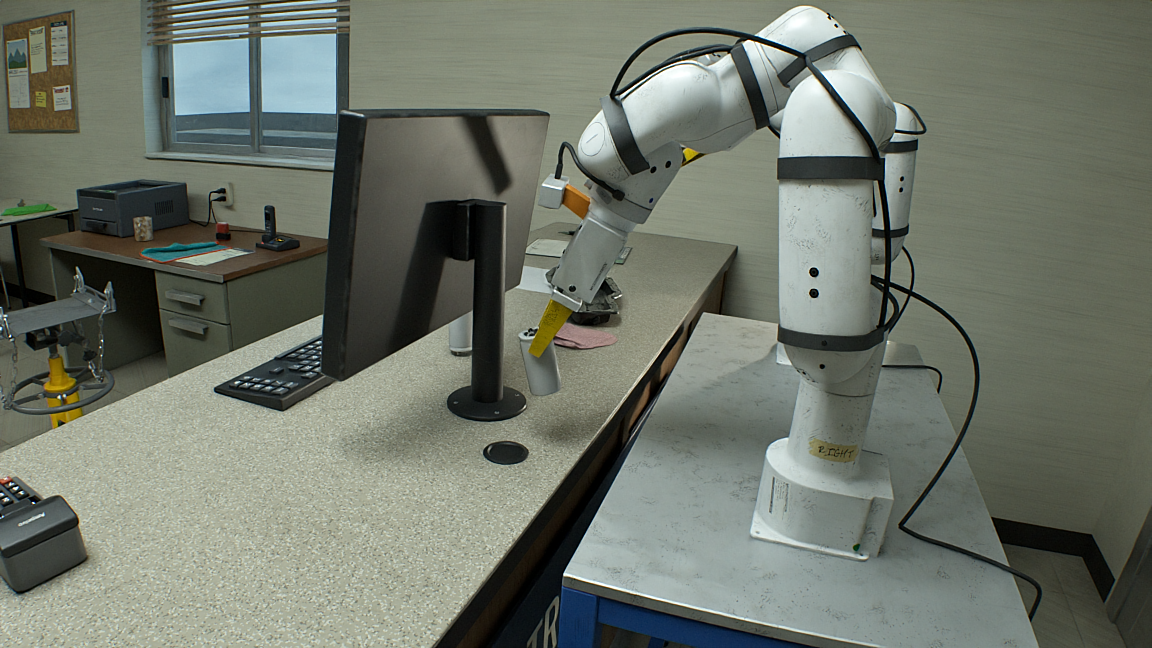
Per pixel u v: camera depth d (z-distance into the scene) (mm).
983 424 2136
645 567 654
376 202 727
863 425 671
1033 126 1842
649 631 627
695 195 2297
